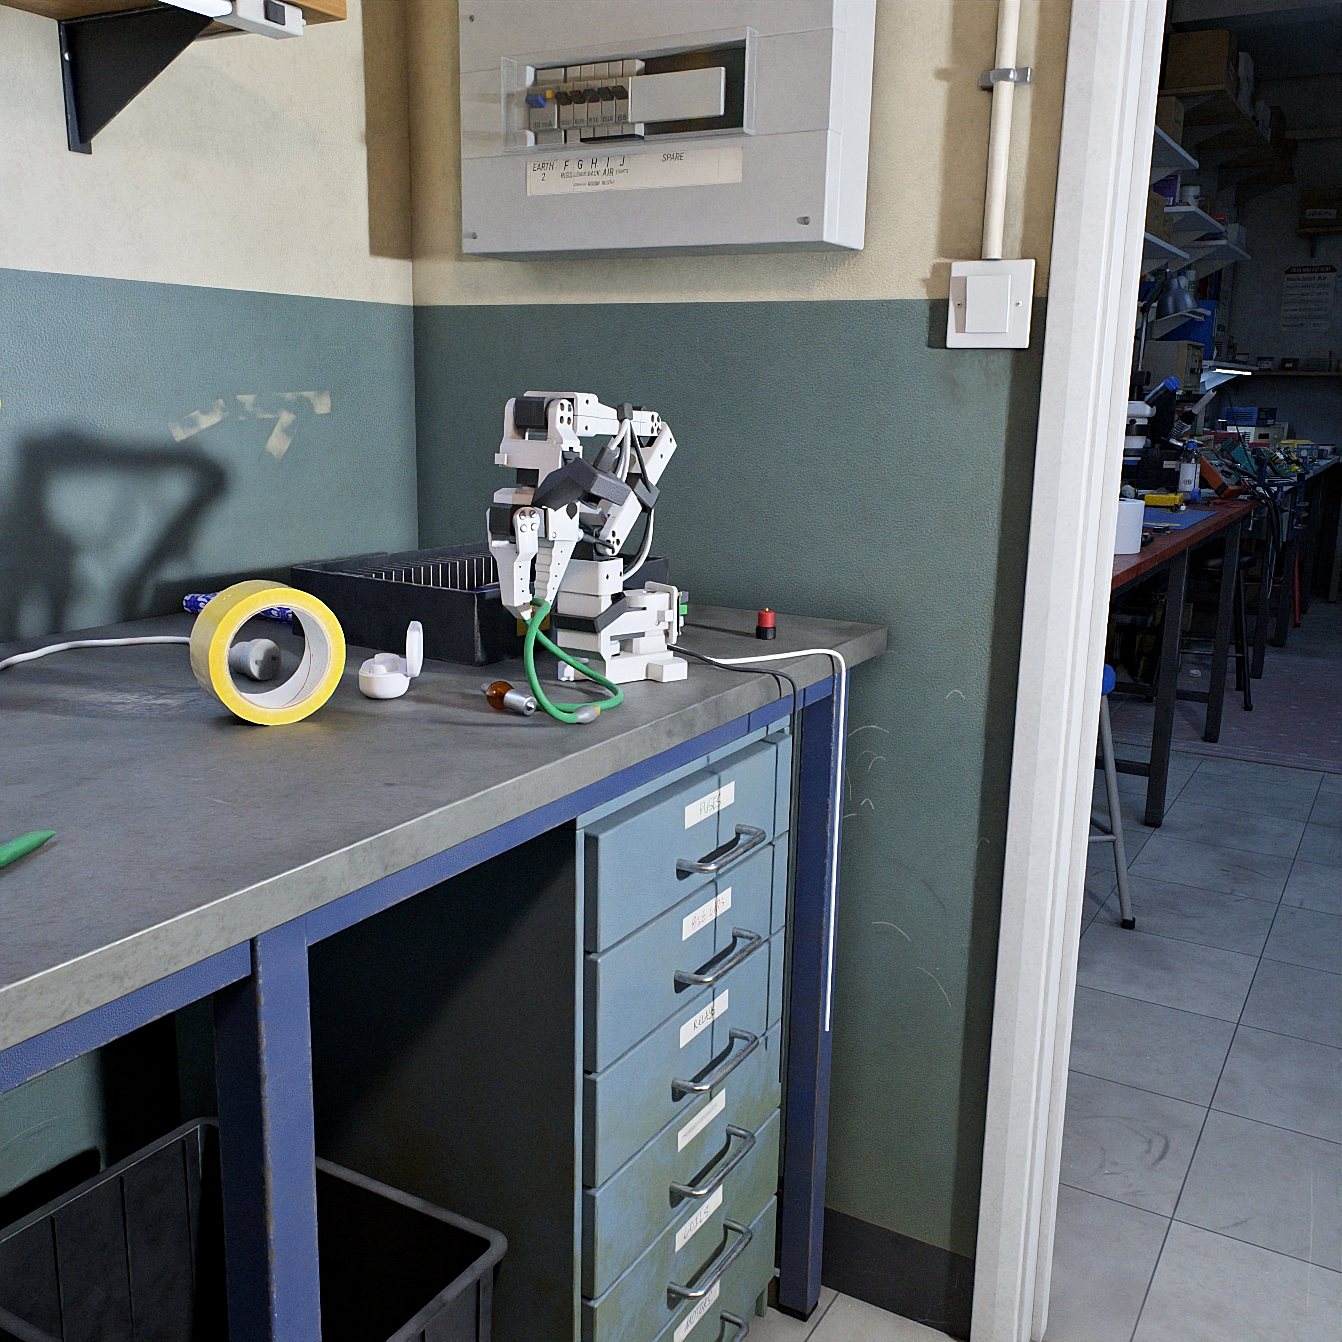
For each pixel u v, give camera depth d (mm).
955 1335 1581
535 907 1142
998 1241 1515
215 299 1452
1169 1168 1932
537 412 1024
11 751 918
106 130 1315
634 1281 1266
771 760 1395
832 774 1454
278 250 1520
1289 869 3149
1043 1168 1531
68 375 1311
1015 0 1274
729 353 1508
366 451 1683
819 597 1504
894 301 1401
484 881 1166
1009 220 1328
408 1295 1239
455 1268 1202
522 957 1159
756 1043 1360
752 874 1389
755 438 1510
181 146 1392
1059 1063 1502
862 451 1448
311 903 727
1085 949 2674
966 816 1460
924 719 1465
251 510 1531
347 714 1034
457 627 1216
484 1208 1236
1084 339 1300
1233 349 7100
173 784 851
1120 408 1348
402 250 1696
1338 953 2685
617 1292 1238
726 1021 1377
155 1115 1520
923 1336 1582
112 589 1383
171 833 761
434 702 1078
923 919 1508
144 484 1402
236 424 1498
